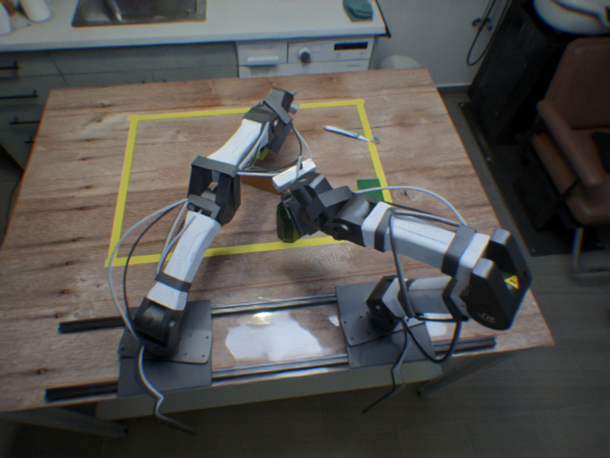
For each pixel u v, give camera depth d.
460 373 1.289
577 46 1.658
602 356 1.804
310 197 0.690
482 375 1.749
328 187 0.687
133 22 1.574
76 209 1.087
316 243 1.045
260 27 1.580
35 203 1.095
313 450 1.582
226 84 1.376
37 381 0.850
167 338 0.769
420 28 2.300
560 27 1.796
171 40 1.550
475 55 2.504
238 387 1.484
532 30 2.002
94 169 1.163
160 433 1.604
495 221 1.093
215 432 1.610
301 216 0.794
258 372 0.850
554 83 1.776
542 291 1.969
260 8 1.652
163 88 1.359
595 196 1.711
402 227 0.604
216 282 0.980
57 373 0.859
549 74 2.024
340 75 1.415
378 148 1.230
